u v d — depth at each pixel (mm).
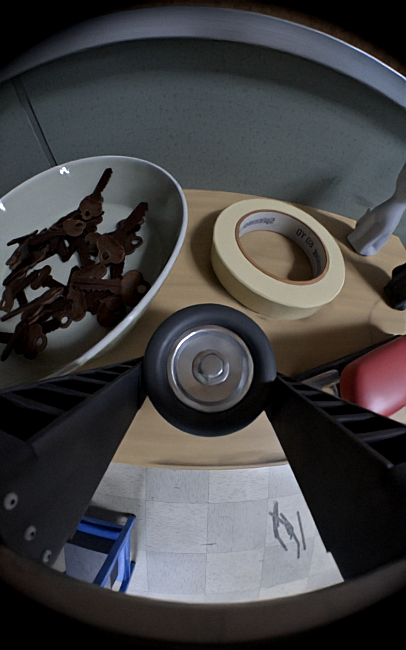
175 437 110
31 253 137
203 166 165
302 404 59
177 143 141
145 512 716
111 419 53
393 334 146
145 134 131
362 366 74
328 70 65
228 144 142
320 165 147
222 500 763
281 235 173
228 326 90
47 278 133
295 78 78
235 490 783
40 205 144
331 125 107
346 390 75
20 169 134
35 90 69
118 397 59
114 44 53
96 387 54
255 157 152
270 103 101
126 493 742
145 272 143
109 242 125
